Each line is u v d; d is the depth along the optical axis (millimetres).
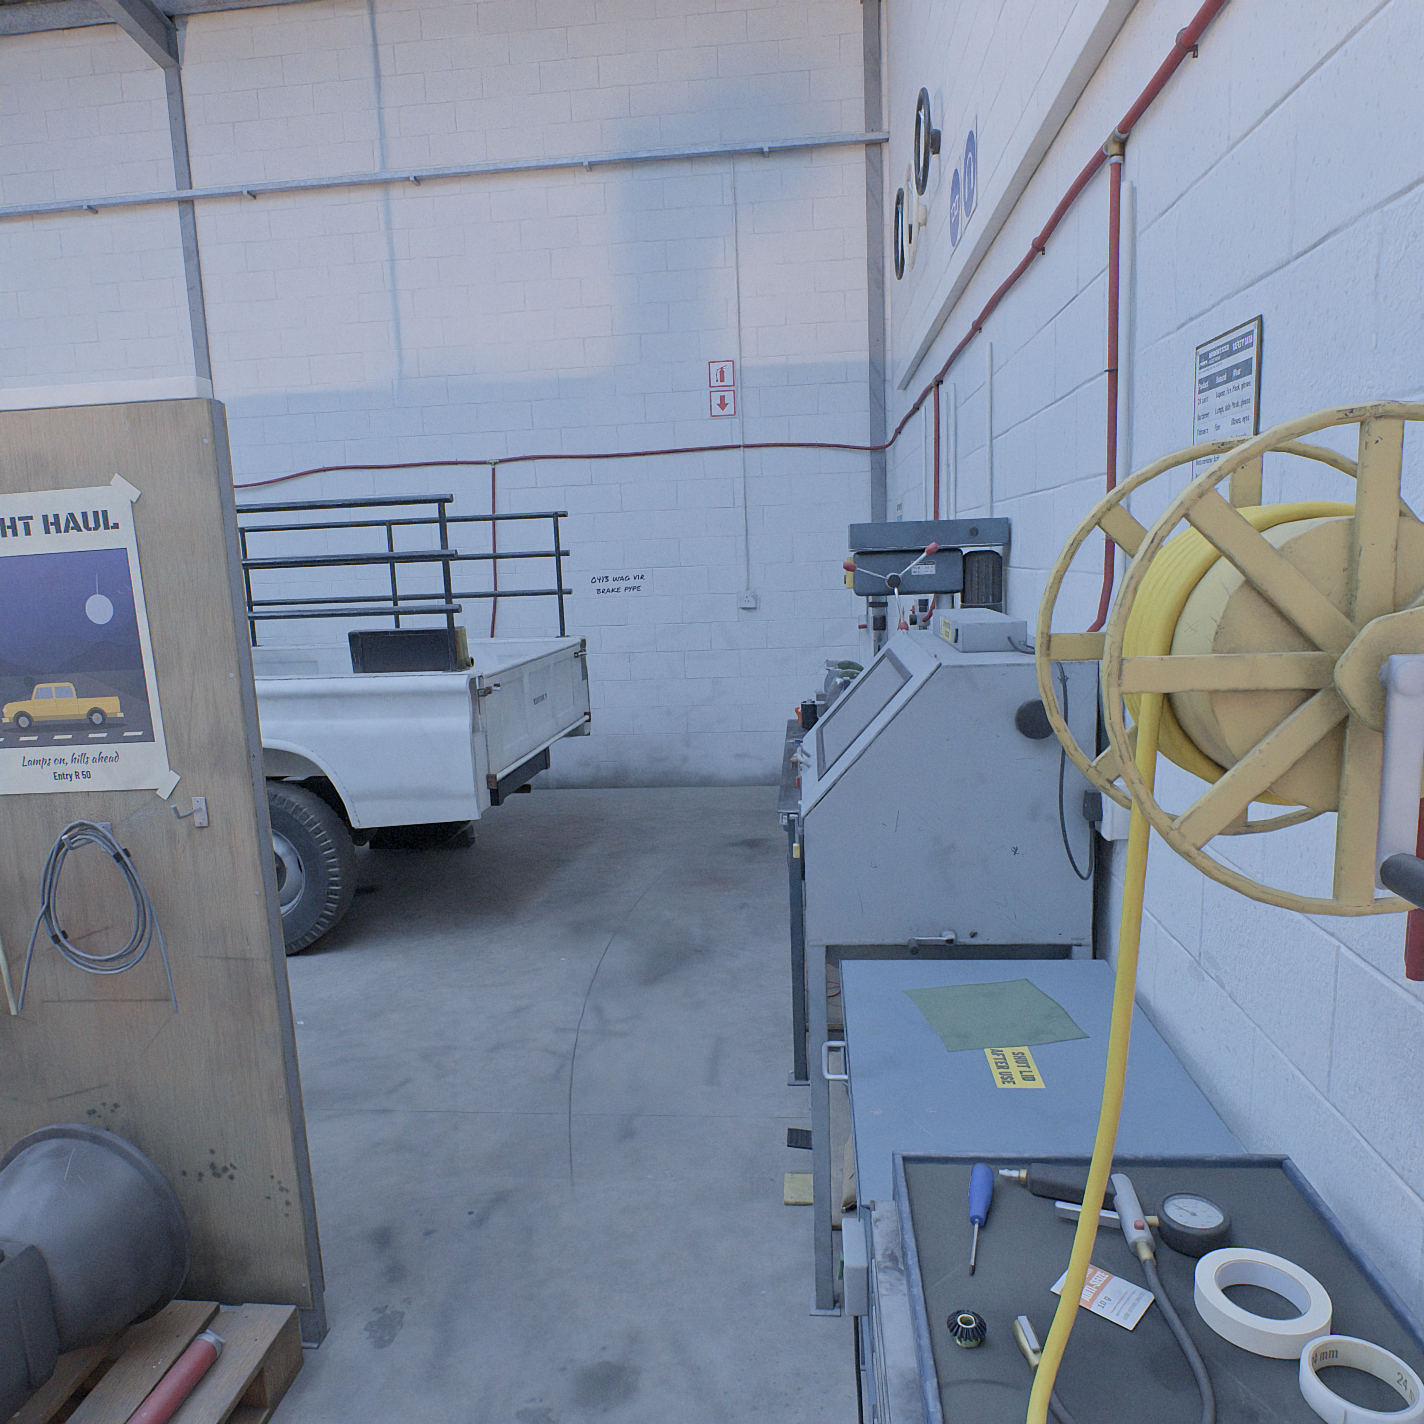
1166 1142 1342
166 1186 1977
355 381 7140
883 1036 1672
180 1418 1824
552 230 6849
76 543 1920
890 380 6803
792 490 6978
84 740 1983
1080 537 845
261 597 7460
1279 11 1225
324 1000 3952
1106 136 1943
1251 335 1324
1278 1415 829
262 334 7146
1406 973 943
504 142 6785
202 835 1995
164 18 6734
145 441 1877
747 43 6546
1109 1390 863
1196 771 765
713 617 7170
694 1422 1948
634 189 6758
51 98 7018
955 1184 1156
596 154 6637
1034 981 1857
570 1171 2779
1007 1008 1752
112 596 1930
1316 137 1150
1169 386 1647
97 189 7091
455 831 5969
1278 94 1236
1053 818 2002
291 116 6889
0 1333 1682
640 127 6691
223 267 7096
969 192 3487
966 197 3552
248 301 7120
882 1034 1679
